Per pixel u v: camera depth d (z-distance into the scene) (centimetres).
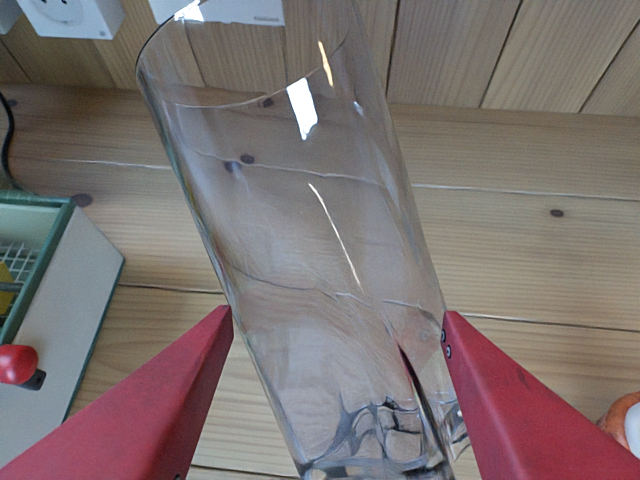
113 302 42.8
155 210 48.3
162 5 47.3
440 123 53.9
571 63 48.2
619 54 46.7
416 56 49.5
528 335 40.1
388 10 45.2
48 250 32.8
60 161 52.6
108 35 46.1
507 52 47.9
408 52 49.1
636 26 44.0
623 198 47.6
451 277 43.2
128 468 8.5
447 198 48.1
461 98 53.9
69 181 50.7
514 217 46.6
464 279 43.1
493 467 9.6
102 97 57.9
